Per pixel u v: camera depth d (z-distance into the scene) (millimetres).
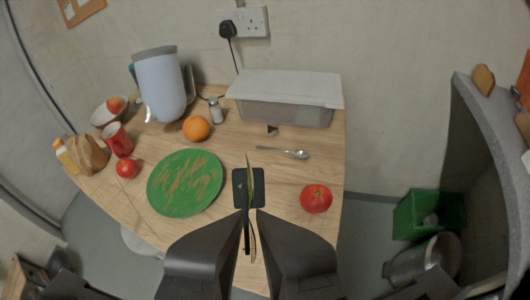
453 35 304
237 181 171
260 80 535
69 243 929
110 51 874
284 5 481
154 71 508
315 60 563
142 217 388
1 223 412
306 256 55
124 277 793
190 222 373
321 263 53
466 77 327
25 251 529
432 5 294
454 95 405
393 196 865
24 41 653
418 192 708
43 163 989
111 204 419
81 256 863
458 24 275
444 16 290
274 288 71
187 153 505
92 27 790
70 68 986
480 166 473
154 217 387
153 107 542
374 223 867
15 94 728
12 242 448
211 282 51
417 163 655
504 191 113
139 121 676
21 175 779
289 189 400
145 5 615
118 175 450
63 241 892
